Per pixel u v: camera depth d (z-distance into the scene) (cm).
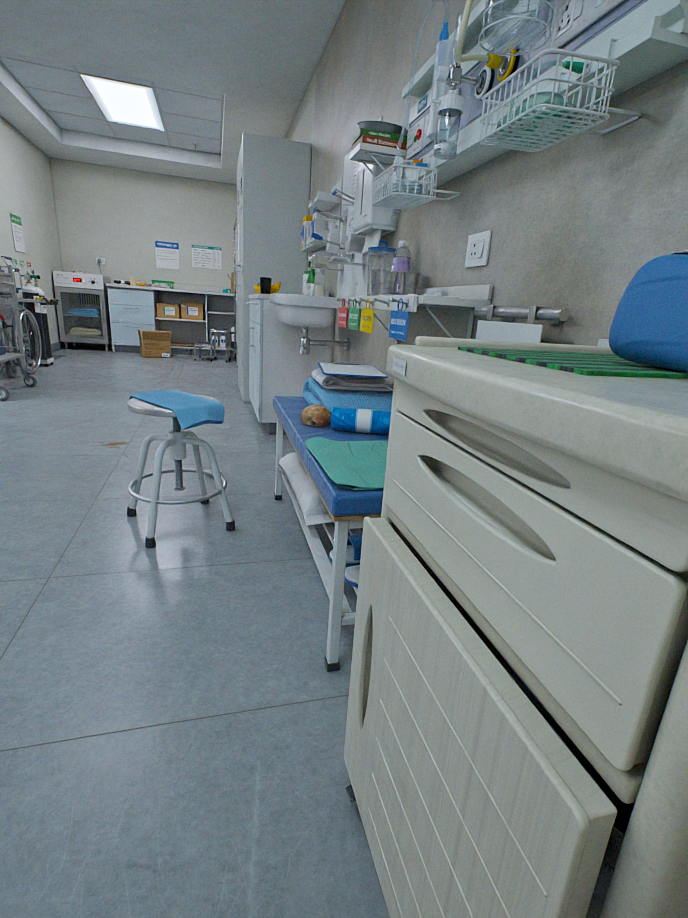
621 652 28.5
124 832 76.2
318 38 303.2
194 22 296.9
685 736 25.3
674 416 24.3
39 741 90.3
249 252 367.3
